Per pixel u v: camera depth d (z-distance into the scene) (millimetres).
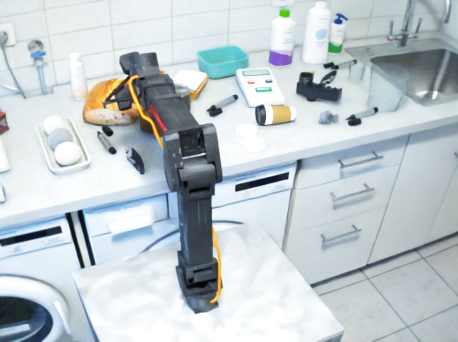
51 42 1627
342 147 1540
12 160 1403
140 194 1354
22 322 1641
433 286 2186
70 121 1520
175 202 1459
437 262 2300
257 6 1838
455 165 1948
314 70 1864
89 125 1547
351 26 2057
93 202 1310
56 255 1423
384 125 1593
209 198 947
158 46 1795
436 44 2118
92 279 1177
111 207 1382
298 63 1904
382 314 2069
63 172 1347
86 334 1717
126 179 1354
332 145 1517
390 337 1976
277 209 1661
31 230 1322
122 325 1079
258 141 1474
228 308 1128
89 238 1440
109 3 1620
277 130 1550
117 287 1162
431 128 1655
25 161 1401
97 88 1544
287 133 1540
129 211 1414
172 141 874
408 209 2011
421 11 2142
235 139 1508
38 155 1424
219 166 913
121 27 1693
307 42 1854
